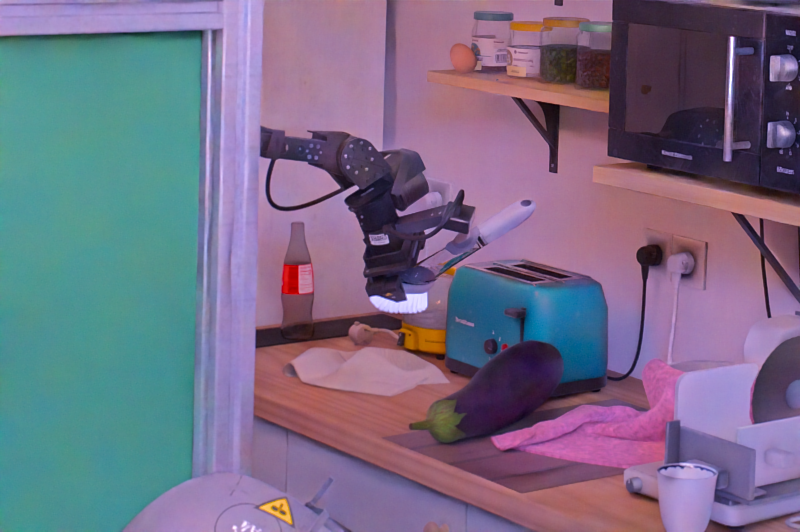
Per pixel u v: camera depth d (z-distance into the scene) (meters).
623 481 3.250
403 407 3.631
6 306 1.944
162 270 2.040
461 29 4.278
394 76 4.454
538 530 3.123
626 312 3.918
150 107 2.019
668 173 3.328
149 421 2.043
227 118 2.026
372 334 4.065
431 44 4.355
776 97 3.087
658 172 3.335
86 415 2.001
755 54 3.117
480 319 3.787
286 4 4.235
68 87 1.966
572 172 4.027
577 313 3.715
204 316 2.054
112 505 2.025
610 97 3.360
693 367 3.580
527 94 3.791
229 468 2.065
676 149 3.248
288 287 4.063
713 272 3.744
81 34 1.970
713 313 3.745
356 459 3.518
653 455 3.376
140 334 2.030
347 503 3.540
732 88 3.096
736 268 3.700
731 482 3.016
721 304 3.730
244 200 2.045
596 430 3.481
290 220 4.277
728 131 3.099
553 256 4.073
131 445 2.033
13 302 1.948
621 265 3.926
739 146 3.114
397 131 4.449
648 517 3.079
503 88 3.842
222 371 2.042
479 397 3.432
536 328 3.684
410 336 3.971
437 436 3.403
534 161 4.111
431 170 4.362
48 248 1.965
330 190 4.329
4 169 1.933
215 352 2.038
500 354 3.521
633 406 3.687
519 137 4.145
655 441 3.446
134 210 2.017
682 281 3.790
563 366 3.584
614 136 3.355
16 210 1.943
